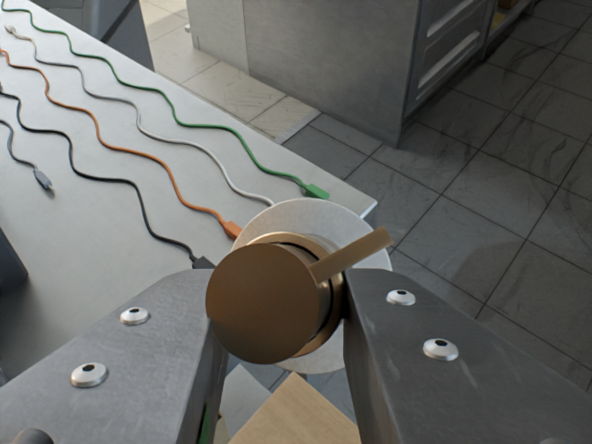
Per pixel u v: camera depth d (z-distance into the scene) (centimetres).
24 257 50.2
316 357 15.0
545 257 146.7
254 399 100.8
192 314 10.2
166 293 11.3
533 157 179.4
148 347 9.0
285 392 38.2
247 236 16.6
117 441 6.6
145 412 7.2
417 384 7.6
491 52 235.3
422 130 195.6
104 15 143.6
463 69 225.9
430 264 148.5
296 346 9.5
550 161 177.2
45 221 53.8
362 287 11.3
